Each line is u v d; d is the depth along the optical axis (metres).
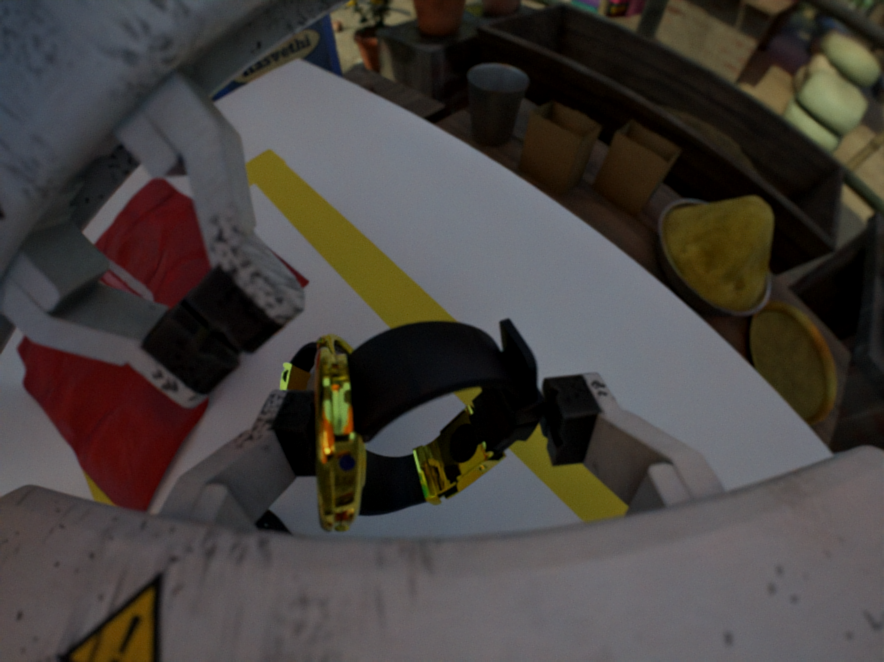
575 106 0.769
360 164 0.310
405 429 0.212
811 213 0.591
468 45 0.908
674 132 0.610
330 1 0.058
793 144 0.643
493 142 0.582
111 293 0.063
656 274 0.476
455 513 0.191
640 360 0.225
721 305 0.396
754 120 0.693
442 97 1.012
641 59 0.830
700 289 0.406
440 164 0.306
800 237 0.512
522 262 0.260
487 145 0.592
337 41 1.955
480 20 0.954
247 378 0.227
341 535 0.186
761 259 0.370
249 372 0.229
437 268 0.259
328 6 0.058
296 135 0.336
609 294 0.247
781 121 0.638
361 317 0.244
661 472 0.056
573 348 0.231
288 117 0.352
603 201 0.536
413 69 0.945
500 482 0.197
